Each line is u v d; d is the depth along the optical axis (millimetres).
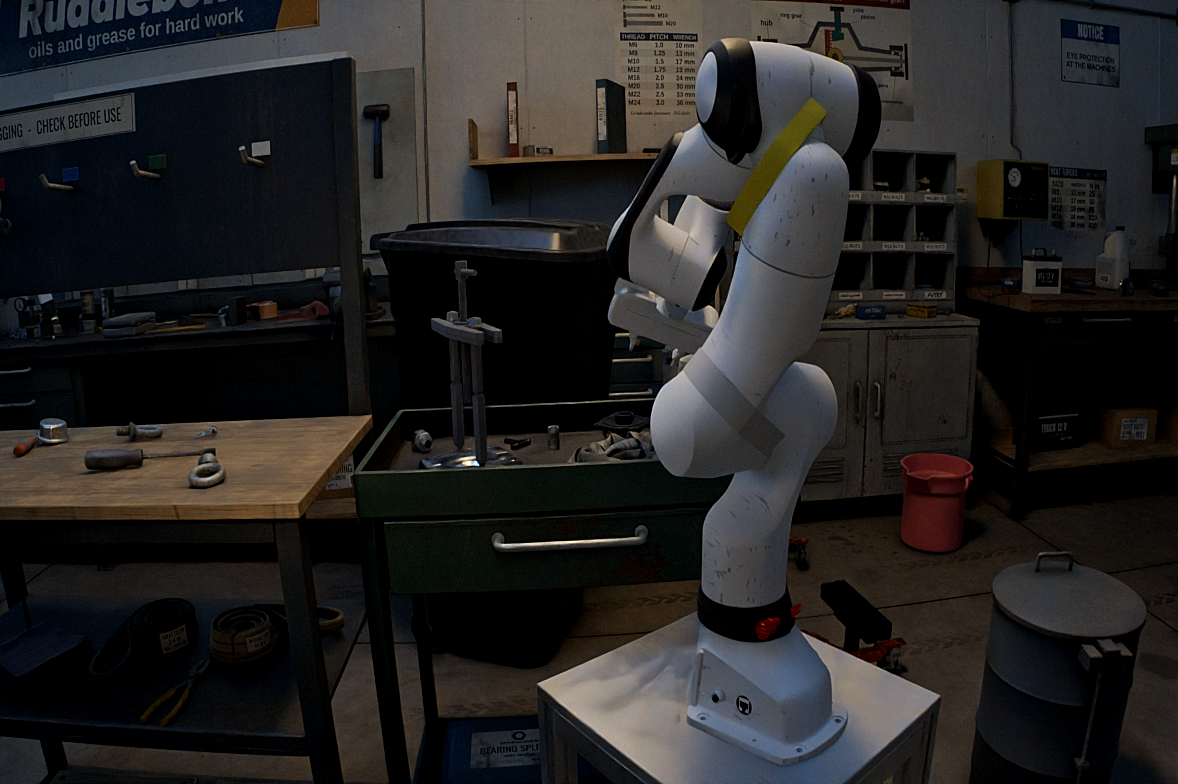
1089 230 3710
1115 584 1509
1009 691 1498
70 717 1146
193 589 2876
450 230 2127
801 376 903
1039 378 3844
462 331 1278
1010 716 1496
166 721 1148
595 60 3465
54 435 1343
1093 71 3559
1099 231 3718
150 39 3315
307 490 1078
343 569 3087
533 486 1239
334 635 1468
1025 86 3565
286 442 1330
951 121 3583
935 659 2239
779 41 3481
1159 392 3512
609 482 1244
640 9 3429
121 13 3278
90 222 1424
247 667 1340
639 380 3141
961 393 3278
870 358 3227
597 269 2228
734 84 751
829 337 3202
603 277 2306
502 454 1416
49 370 2863
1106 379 3869
